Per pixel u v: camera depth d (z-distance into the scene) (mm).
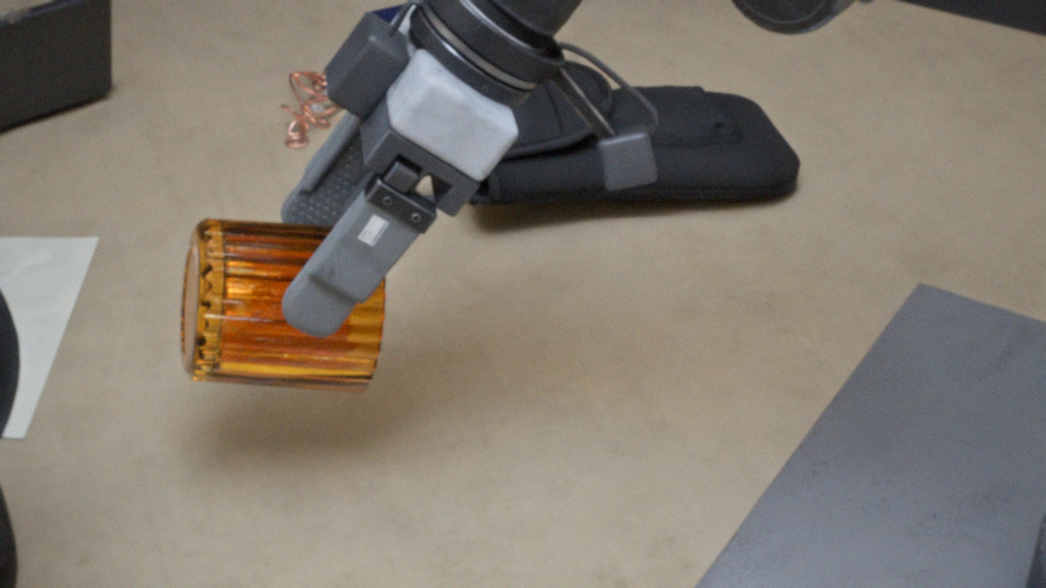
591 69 1060
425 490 827
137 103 1158
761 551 777
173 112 1148
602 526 807
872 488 815
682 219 1039
